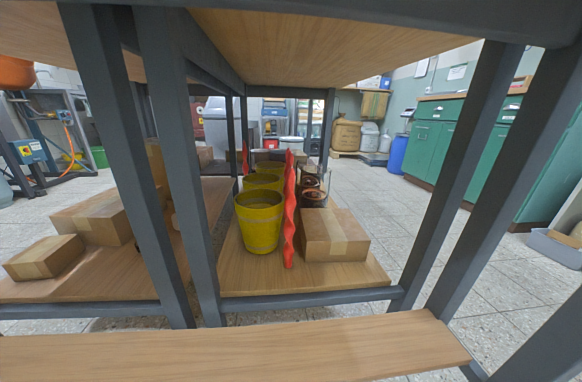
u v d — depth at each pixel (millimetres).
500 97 292
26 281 439
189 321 461
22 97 1615
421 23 184
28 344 317
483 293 750
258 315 655
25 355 302
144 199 304
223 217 1274
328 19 313
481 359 531
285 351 335
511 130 264
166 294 395
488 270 872
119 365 300
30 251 456
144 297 432
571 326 206
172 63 233
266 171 840
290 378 298
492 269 879
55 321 589
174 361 311
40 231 1035
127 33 271
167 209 817
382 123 3437
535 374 235
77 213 547
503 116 1164
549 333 224
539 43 204
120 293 427
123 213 584
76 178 1895
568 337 208
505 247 1040
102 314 413
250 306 446
